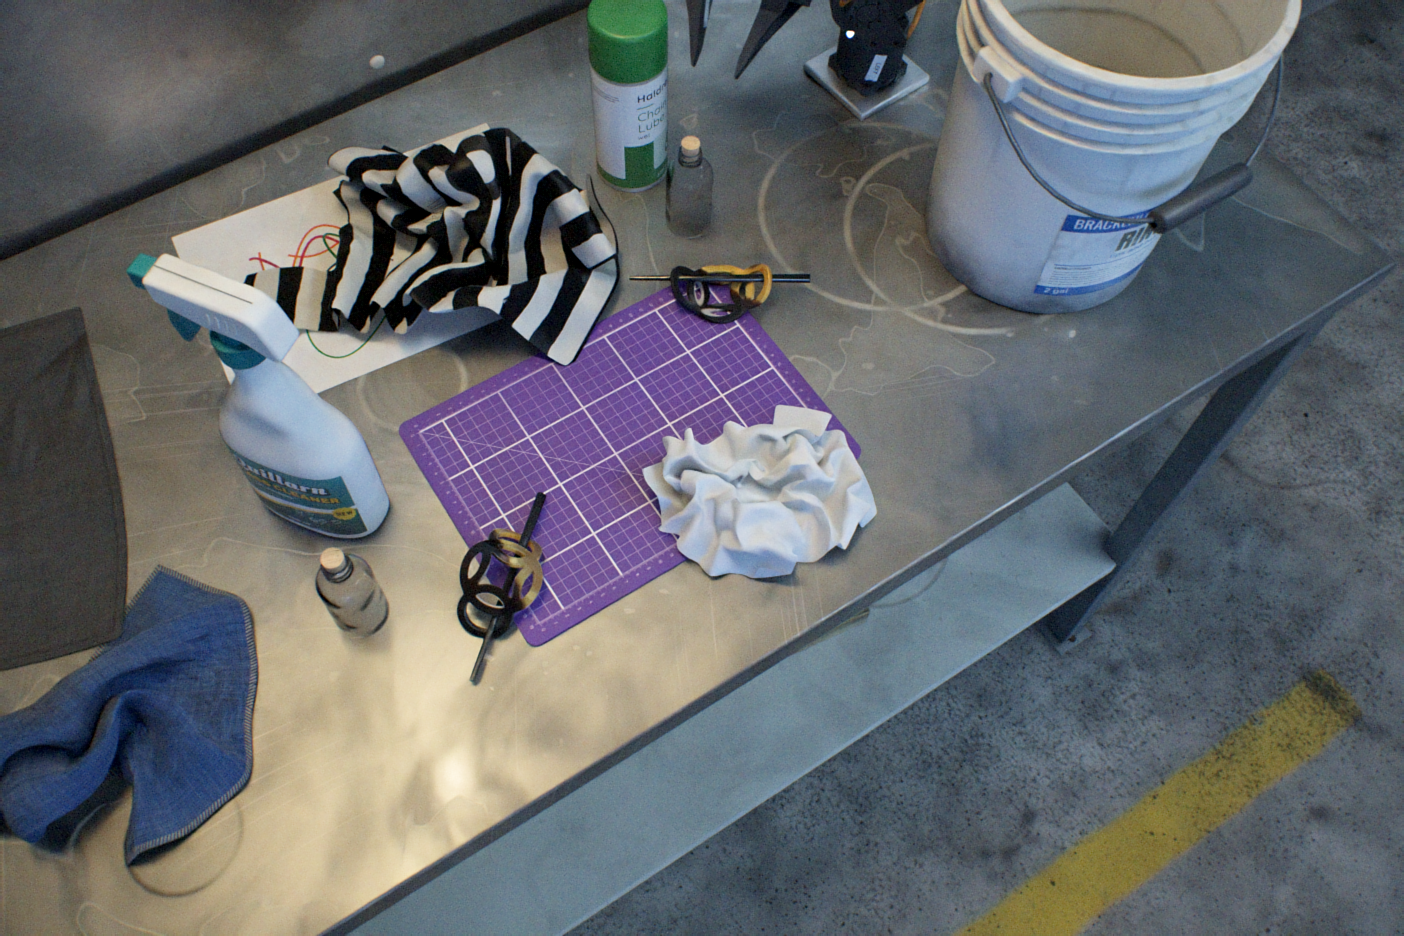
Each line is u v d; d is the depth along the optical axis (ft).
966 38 2.979
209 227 3.568
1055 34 3.377
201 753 2.729
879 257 3.521
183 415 3.256
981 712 5.883
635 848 4.679
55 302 3.437
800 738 4.889
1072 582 5.223
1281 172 3.682
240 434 2.761
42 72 3.192
